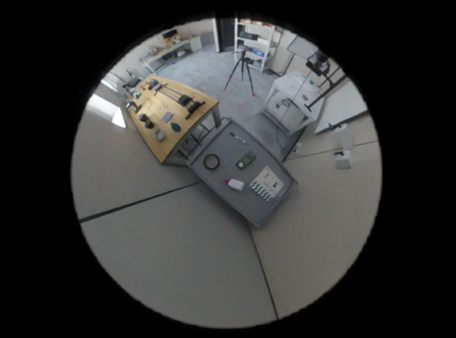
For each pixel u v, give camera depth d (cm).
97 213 6.0
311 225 33.3
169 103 56.6
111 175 16.9
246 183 63.2
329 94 69.7
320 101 64.7
